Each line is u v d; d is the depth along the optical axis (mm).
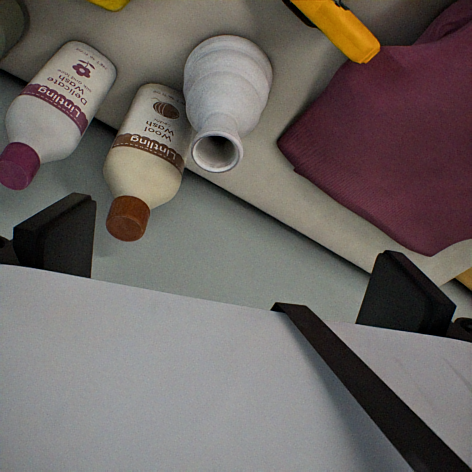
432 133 395
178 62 423
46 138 316
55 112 327
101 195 445
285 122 473
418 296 93
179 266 458
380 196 520
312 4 314
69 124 335
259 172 530
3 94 429
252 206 600
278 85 438
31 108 314
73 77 362
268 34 394
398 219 547
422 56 327
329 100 419
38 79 338
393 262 114
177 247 472
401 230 560
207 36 400
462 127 373
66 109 338
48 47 408
